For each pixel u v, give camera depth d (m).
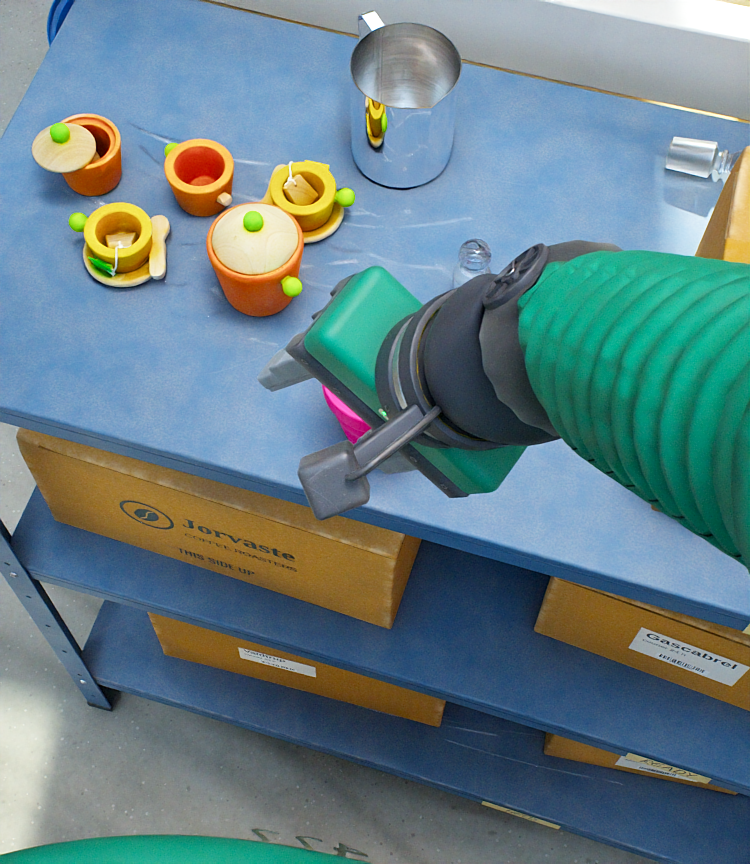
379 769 1.664
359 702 1.662
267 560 1.252
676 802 1.622
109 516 1.297
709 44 1.082
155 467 1.175
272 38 1.152
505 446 0.582
